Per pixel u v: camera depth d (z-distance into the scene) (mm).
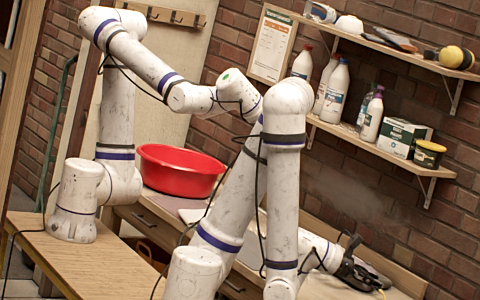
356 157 4306
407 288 3971
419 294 3920
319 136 4488
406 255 4043
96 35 3957
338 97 4204
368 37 4010
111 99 4116
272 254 3264
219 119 5056
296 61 4366
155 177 4492
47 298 5091
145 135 5135
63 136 5100
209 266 3257
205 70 5177
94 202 4034
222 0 5105
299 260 3393
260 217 4537
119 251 4053
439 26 3990
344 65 4202
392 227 4113
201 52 5172
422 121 4027
